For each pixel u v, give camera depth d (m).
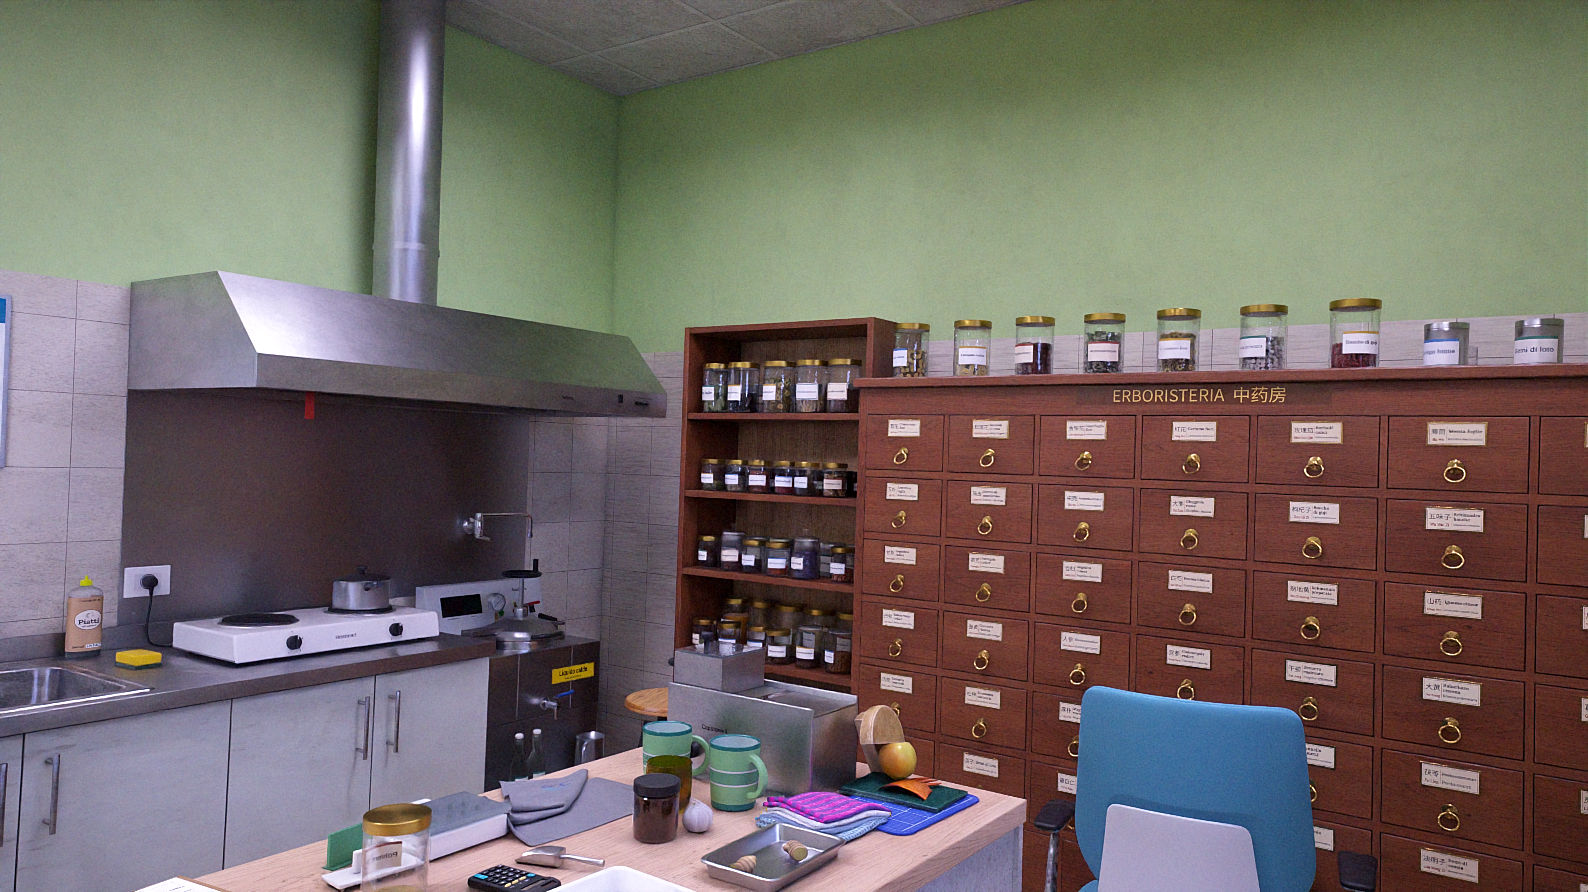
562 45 4.070
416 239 3.510
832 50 3.991
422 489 3.850
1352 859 2.228
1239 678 2.685
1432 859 2.446
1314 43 3.059
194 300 2.869
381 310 3.144
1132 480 2.851
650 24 3.843
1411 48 2.923
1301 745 1.995
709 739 2.055
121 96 3.048
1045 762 2.966
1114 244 3.364
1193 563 2.757
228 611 3.305
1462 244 2.842
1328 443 2.585
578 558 4.472
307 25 3.482
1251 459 2.685
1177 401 2.790
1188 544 2.763
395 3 3.502
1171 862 2.050
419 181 3.514
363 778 2.983
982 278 3.617
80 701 2.433
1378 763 2.513
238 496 3.322
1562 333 2.478
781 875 1.514
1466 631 2.421
